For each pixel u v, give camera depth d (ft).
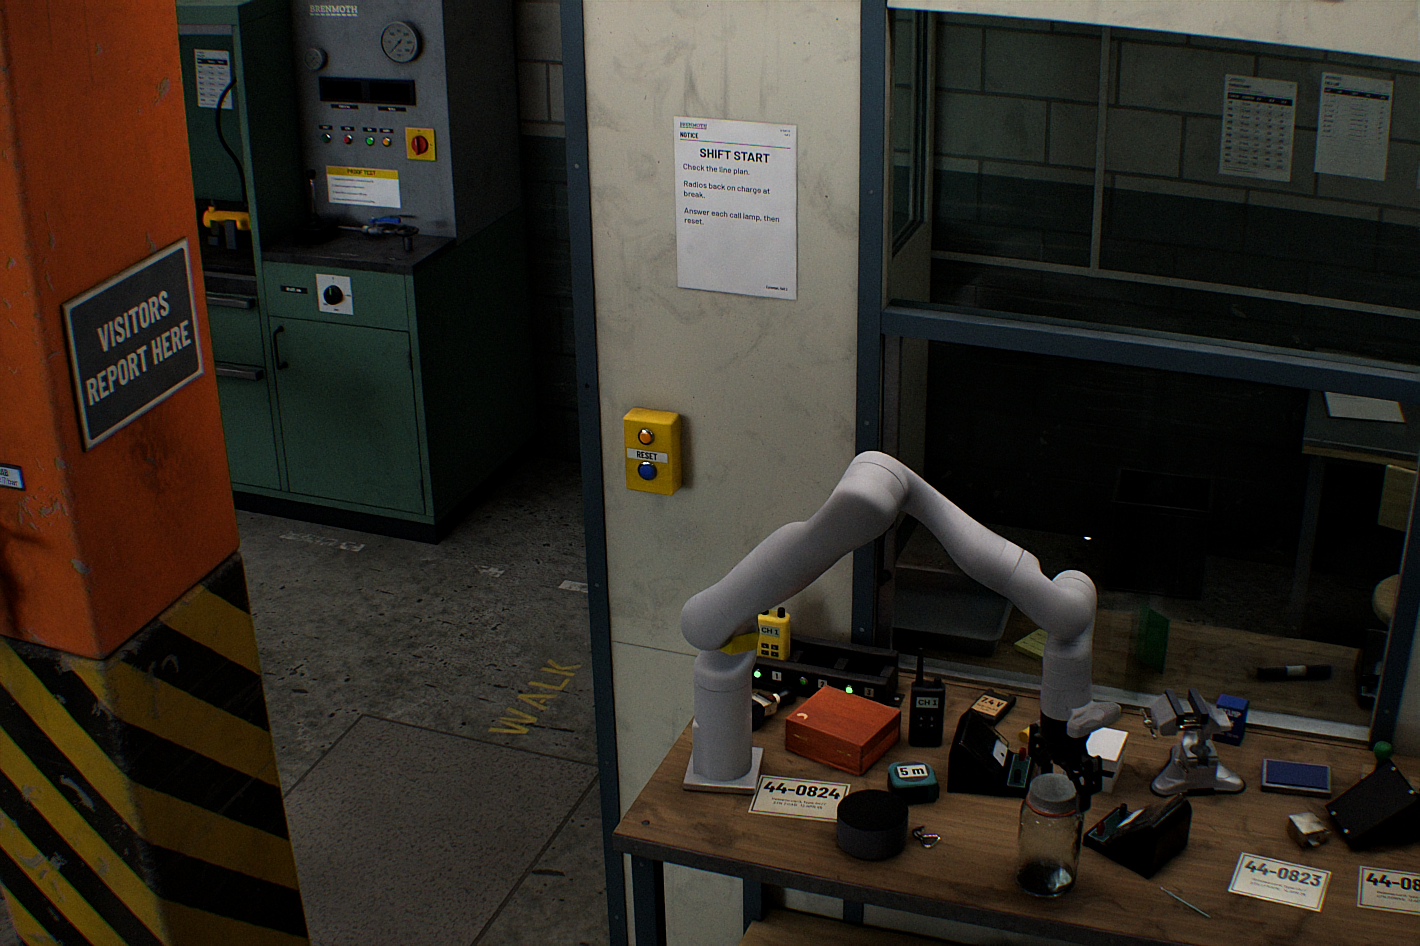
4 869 9.621
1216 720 9.106
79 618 8.434
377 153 17.588
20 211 7.501
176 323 8.702
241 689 9.754
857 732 9.526
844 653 10.247
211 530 9.283
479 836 13.945
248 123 16.904
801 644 10.324
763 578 8.520
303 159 17.924
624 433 10.210
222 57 19.509
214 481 9.251
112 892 9.298
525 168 18.868
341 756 14.952
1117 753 9.246
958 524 8.004
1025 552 7.988
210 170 20.220
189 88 19.847
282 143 17.532
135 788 8.877
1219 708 9.593
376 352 17.488
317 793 14.457
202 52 19.574
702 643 9.008
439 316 17.591
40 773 9.086
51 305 7.767
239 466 18.748
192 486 9.063
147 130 8.242
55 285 7.773
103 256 8.080
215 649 9.457
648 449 10.197
